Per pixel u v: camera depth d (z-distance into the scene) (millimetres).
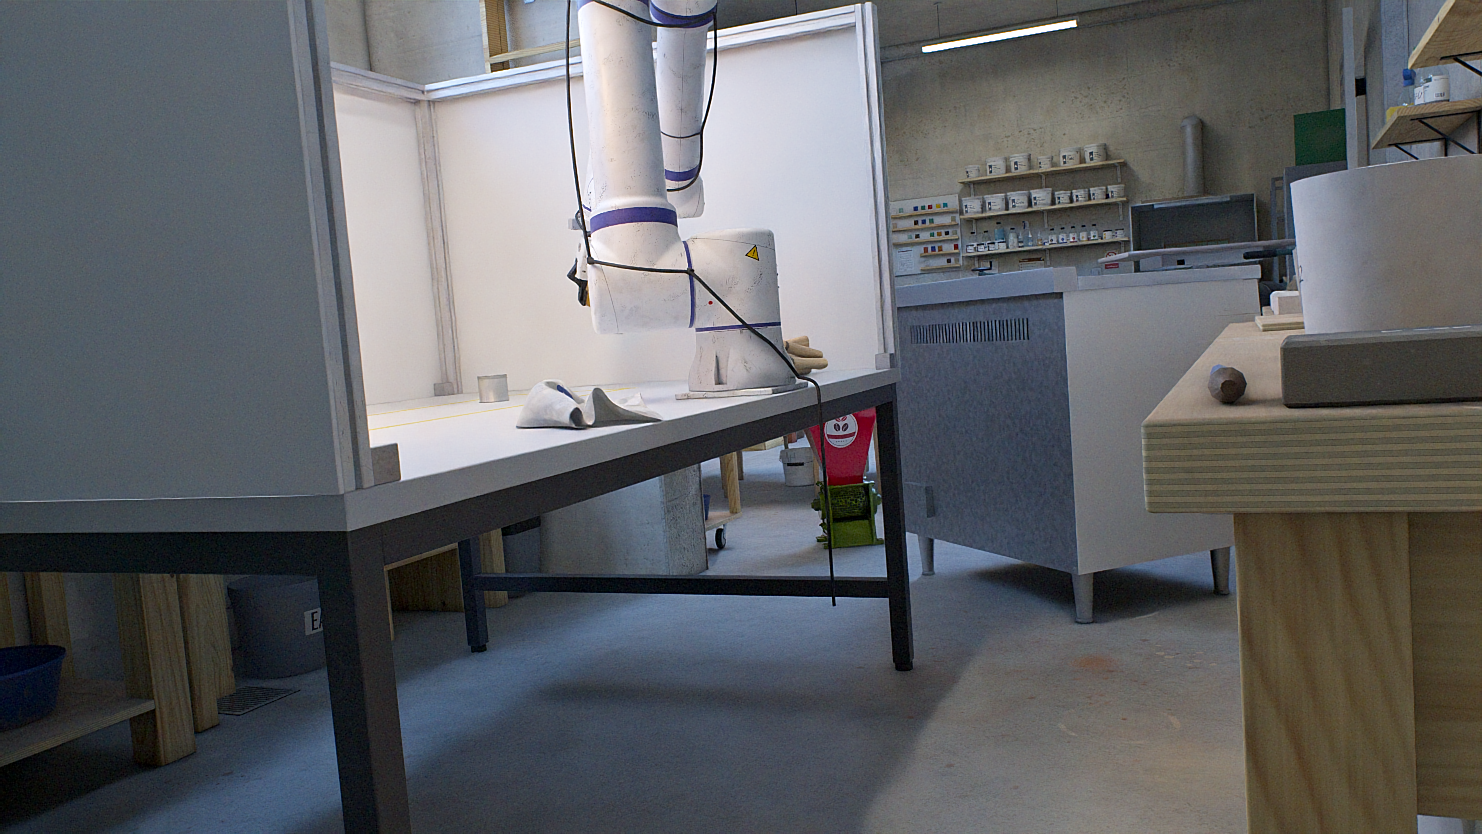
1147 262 6891
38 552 1186
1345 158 7116
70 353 1116
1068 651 2838
